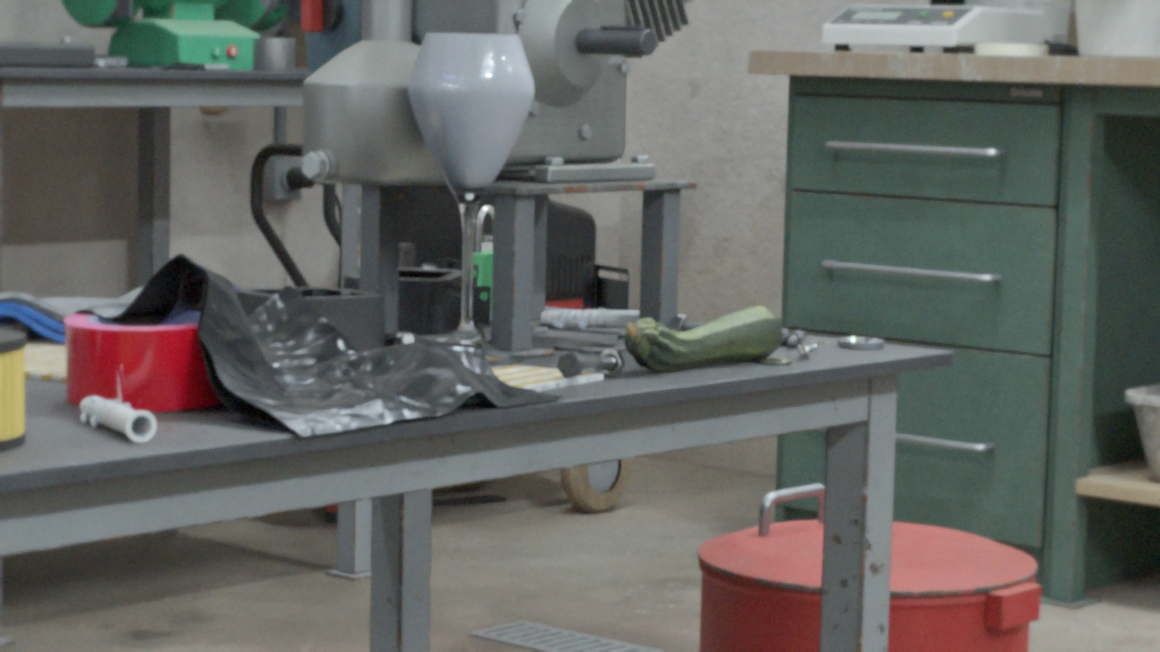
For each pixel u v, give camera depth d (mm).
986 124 4158
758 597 2233
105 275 4528
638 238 5507
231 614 3917
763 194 5283
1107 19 4046
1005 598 2208
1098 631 3939
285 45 3978
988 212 4166
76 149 4457
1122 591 4240
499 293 1938
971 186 4184
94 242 4503
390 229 2025
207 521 1523
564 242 4800
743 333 1915
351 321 1879
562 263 4801
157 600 4002
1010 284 4148
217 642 3733
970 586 2206
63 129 4433
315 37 2012
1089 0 4065
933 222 4236
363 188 2025
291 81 4002
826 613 2055
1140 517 4340
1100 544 4249
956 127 4195
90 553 4354
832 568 2048
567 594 4116
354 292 1921
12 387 1450
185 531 4568
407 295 2078
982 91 4161
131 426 1516
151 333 1598
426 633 2398
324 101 1884
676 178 5428
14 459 1416
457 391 1629
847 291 4356
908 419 4293
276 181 4755
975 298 4193
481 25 1958
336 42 1998
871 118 4301
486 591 4124
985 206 4169
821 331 4527
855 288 4345
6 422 1446
